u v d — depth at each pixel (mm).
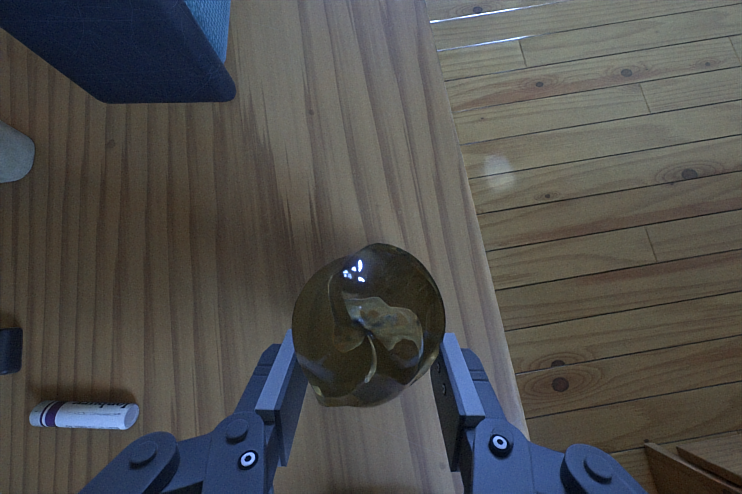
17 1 118
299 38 188
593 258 711
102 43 137
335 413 150
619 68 799
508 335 684
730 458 520
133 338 158
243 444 72
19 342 156
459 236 165
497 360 153
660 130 766
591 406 656
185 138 178
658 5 831
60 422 142
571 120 774
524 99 787
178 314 160
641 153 756
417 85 182
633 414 651
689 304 690
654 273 704
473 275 161
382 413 150
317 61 185
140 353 157
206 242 166
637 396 658
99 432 150
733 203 730
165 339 158
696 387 659
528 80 797
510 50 813
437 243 164
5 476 147
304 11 192
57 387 154
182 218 169
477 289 160
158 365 155
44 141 179
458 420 82
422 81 182
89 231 169
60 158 177
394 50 186
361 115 179
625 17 826
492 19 831
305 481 145
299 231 167
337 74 184
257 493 63
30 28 129
